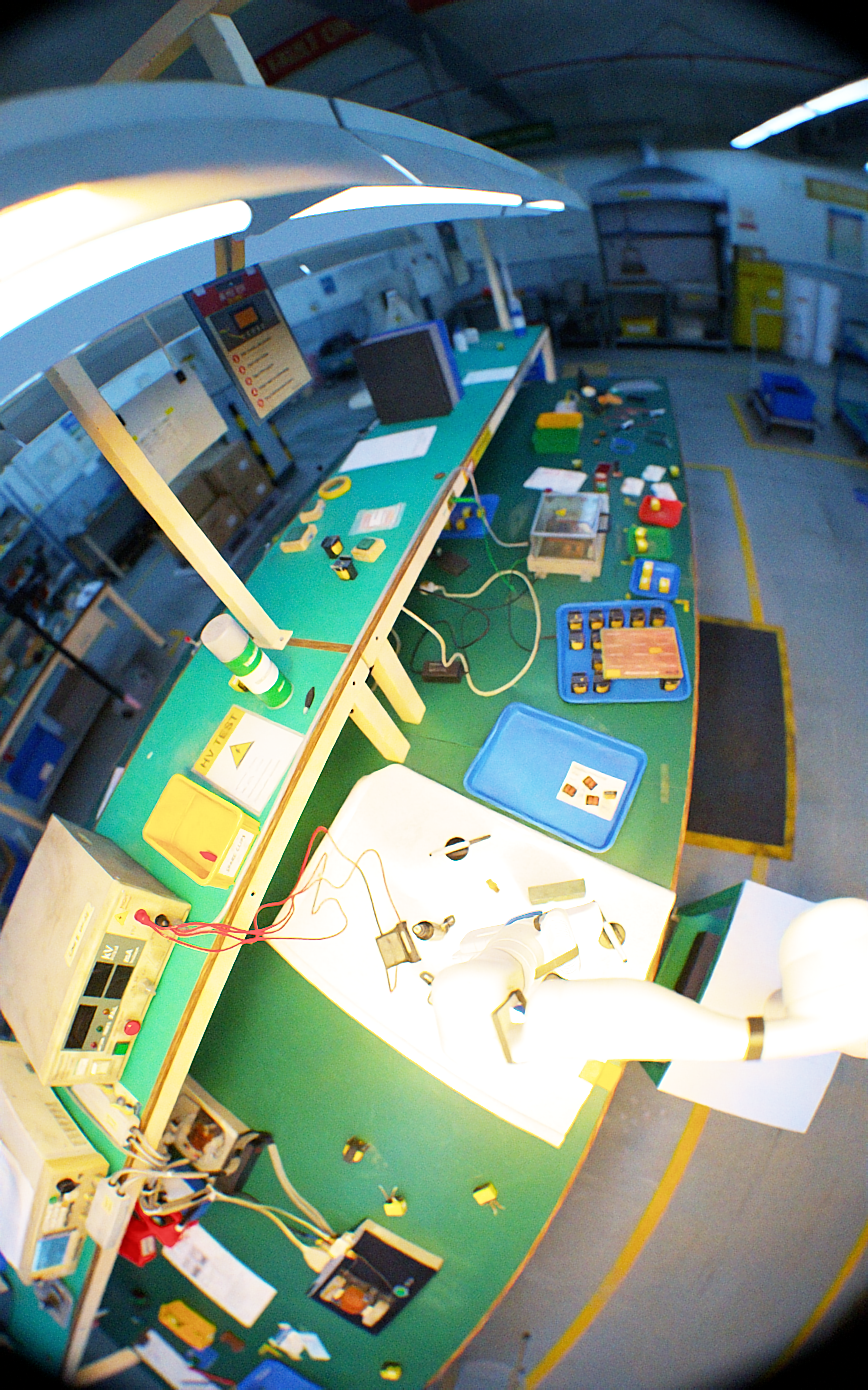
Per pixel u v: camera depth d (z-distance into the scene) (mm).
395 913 824
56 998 410
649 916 667
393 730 988
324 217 314
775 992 529
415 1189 495
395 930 785
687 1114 815
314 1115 630
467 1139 543
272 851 672
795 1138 590
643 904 683
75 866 536
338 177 128
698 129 1555
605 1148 838
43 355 170
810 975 179
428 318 4522
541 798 897
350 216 347
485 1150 521
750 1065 475
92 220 60
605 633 1010
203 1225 465
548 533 1141
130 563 4578
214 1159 552
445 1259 378
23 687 2198
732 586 1849
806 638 1558
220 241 234
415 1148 552
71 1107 426
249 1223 471
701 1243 473
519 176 431
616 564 1193
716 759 1459
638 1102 903
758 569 1846
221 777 751
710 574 1933
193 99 69
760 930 615
